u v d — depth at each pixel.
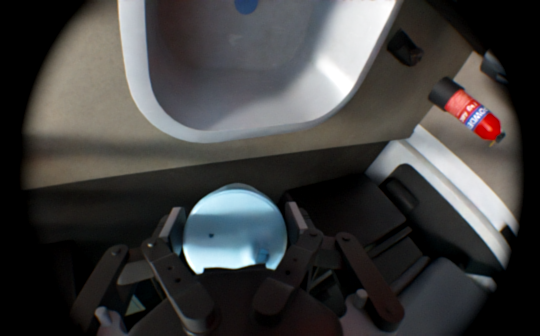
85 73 0.240
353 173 0.917
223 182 0.538
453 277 0.620
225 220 0.155
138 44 0.155
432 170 0.896
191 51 0.284
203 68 0.308
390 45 0.450
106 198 0.397
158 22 0.237
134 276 0.113
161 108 0.204
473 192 0.761
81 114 0.271
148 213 0.489
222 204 0.154
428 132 0.846
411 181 0.968
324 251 0.126
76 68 0.230
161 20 0.239
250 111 0.294
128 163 0.368
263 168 0.575
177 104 0.236
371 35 0.268
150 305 0.964
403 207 0.939
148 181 0.420
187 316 0.072
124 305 0.100
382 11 0.246
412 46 0.441
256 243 0.155
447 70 0.662
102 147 0.322
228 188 0.160
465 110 0.632
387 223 0.762
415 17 0.424
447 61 0.620
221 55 0.308
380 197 0.855
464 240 0.806
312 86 0.344
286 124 0.306
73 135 0.284
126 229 0.491
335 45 0.311
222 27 0.280
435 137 0.820
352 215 0.736
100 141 0.313
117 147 0.336
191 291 0.082
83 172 0.334
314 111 0.332
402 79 0.576
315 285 0.672
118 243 0.514
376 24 0.258
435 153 0.861
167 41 0.260
